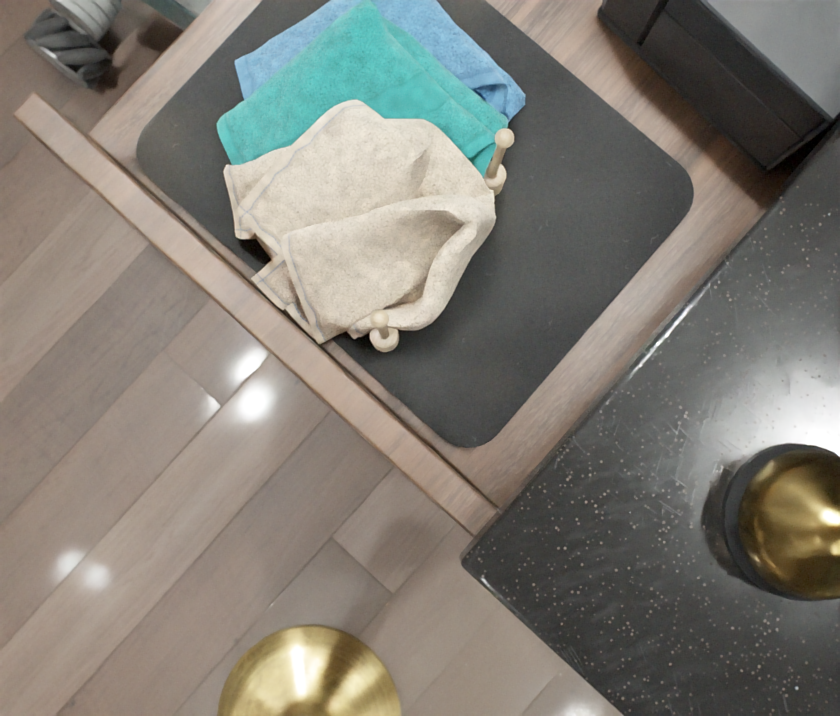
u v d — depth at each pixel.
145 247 1.599
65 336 1.584
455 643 1.531
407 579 1.543
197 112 0.671
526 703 1.522
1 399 1.573
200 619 1.536
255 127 0.623
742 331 0.497
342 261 0.599
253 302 0.529
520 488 0.502
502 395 0.650
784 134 0.604
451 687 1.525
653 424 0.492
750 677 0.479
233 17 0.682
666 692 0.478
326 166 0.586
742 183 0.669
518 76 0.674
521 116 0.670
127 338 1.583
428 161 0.591
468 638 1.532
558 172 0.666
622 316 0.659
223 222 0.663
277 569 1.544
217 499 1.556
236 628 1.534
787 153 0.619
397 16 0.638
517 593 0.483
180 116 0.671
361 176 0.576
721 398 0.493
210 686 1.524
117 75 1.631
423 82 0.603
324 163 0.586
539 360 0.652
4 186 1.610
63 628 1.534
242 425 1.568
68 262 1.597
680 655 0.480
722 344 0.496
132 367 1.578
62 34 1.496
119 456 1.563
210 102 0.672
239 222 0.643
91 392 1.574
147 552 1.547
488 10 0.679
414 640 1.532
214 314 1.587
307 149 0.589
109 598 1.539
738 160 0.671
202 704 1.522
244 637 1.532
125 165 0.671
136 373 1.577
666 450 0.491
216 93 0.672
